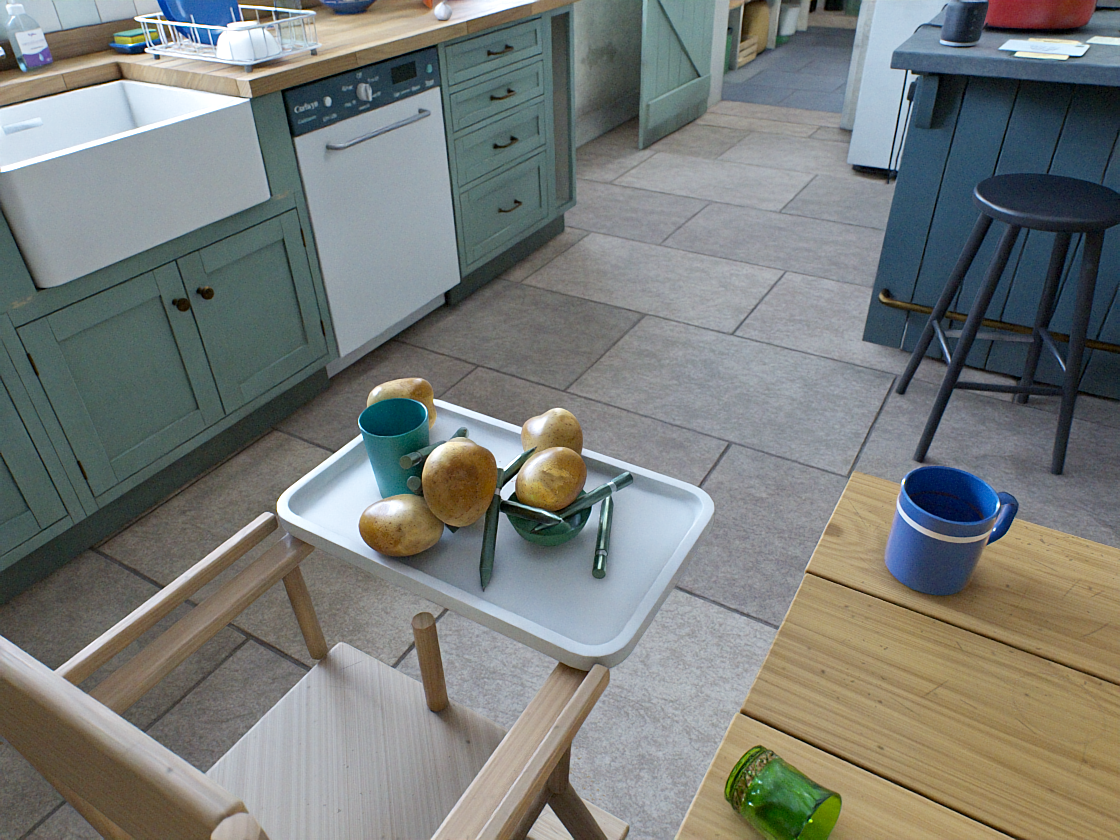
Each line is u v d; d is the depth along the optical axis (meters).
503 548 0.848
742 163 4.119
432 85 2.416
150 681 0.750
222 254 1.957
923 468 0.765
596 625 0.761
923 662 0.699
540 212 3.141
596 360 2.588
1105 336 2.228
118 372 1.819
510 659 1.638
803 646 0.715
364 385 2.496
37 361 1.653
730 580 1.798
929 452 2.152
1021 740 0.637
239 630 1.724
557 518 0.767
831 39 6.540
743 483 2.068
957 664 0.696
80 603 1.795
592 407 2.365
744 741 0.641
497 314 2.854
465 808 0.636
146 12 2.239
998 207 1.810
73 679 0.726
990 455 2.136
